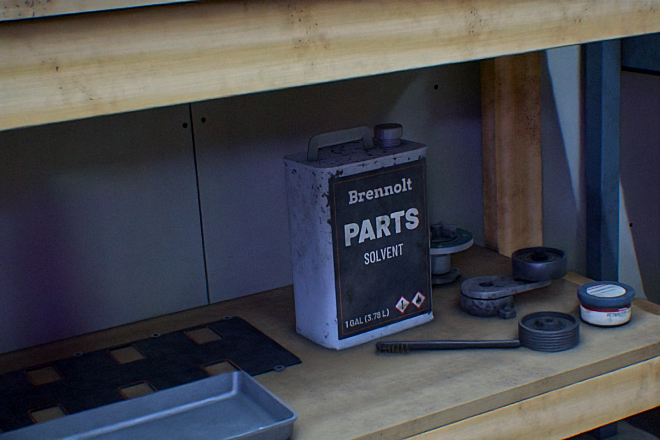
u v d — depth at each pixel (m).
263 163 1.631
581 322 1.476
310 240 1.423
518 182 1.768
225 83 0.999
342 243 1.402
